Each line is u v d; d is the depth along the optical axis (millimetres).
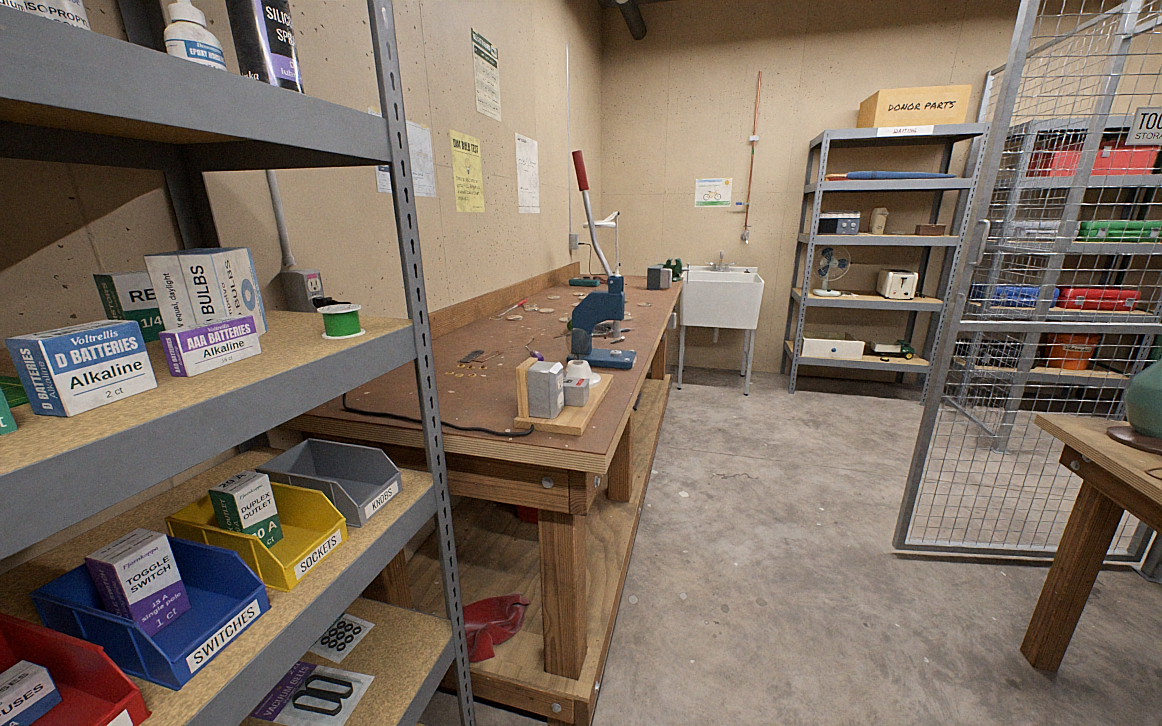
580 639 1084
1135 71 2695
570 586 1005
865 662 1329
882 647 1375
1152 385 1029
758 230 3482
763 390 3392
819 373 3677
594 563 1449
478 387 1081
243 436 453
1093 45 2709
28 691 412
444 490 823
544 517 967
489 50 1763
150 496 763
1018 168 2618
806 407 3090
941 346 1504
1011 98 1266
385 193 1260
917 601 1538
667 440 2644
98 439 344
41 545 639
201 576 557
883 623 1456
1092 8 2665
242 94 429
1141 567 1663
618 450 1703
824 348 3194
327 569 602
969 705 1212
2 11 283
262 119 449
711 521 1944
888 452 2502
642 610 1507
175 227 771
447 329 1575
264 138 453
